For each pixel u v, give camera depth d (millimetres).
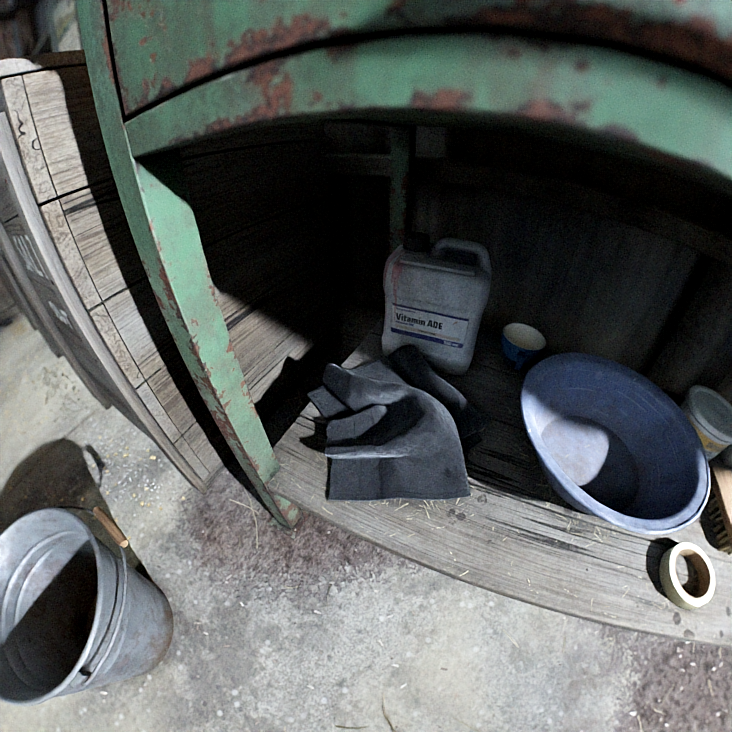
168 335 425
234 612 434
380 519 391
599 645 347
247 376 633
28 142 162
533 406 415
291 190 557
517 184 525
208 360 267
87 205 250
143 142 128
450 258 514
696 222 415
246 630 412
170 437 479
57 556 337
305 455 470
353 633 418
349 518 393
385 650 395
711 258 472
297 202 588
